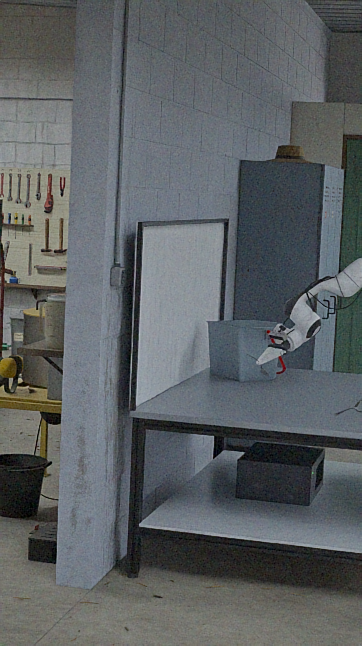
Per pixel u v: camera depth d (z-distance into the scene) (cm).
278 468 529.5
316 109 870.1
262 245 706.3
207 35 600.9
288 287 704.9
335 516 512.6
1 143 1145.6
